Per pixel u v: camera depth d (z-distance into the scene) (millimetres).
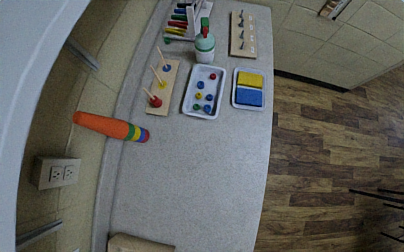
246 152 569
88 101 372
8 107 50
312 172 1259
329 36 830
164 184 538
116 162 531
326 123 1374
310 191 1215
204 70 636
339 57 982
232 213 513
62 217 284
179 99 618
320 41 901
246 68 637
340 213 1146
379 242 1017
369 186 1198
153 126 591
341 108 1416
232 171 552
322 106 1418
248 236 490
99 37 358
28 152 205
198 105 581
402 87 1519
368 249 1011
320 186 1224
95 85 390
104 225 451
